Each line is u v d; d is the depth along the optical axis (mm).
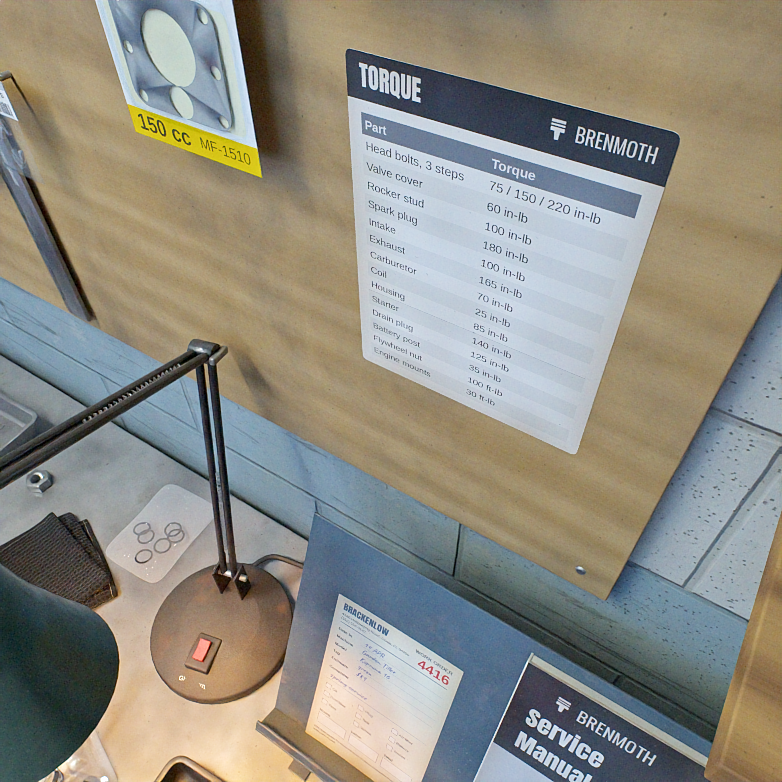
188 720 790
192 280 637
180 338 732
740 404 406
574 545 569
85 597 870
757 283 333
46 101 579
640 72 300
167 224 598
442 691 632
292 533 954
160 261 648
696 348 377
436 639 616
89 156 597
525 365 461
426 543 764
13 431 1079
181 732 781
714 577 523
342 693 707
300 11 378
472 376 500
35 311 983
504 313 440
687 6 274
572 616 686
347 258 492
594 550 558
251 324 629
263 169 481
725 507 468
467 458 574
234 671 803
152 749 769
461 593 798
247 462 905
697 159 310
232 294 614
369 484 747
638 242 354
